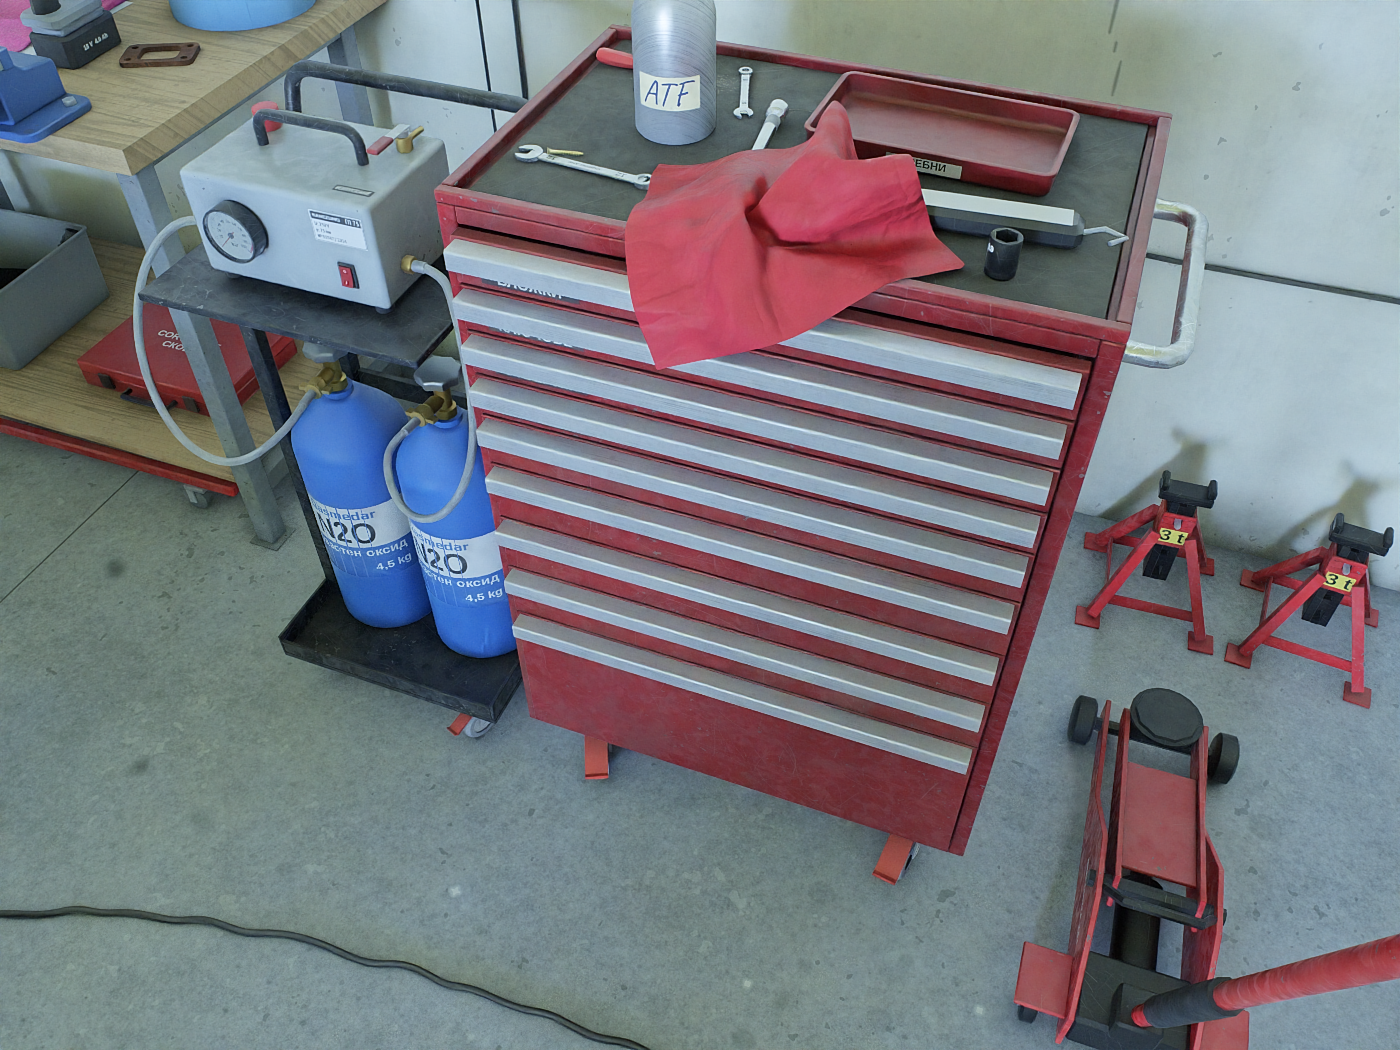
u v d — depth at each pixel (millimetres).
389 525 1810
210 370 1948
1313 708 1984
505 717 1968
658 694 1587
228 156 1369
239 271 1428
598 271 1119
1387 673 2037
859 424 1137
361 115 2160
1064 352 1099
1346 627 2111
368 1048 1582
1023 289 1052
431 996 1633
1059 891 1747
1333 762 1908
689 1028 1603
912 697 1366
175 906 1726
